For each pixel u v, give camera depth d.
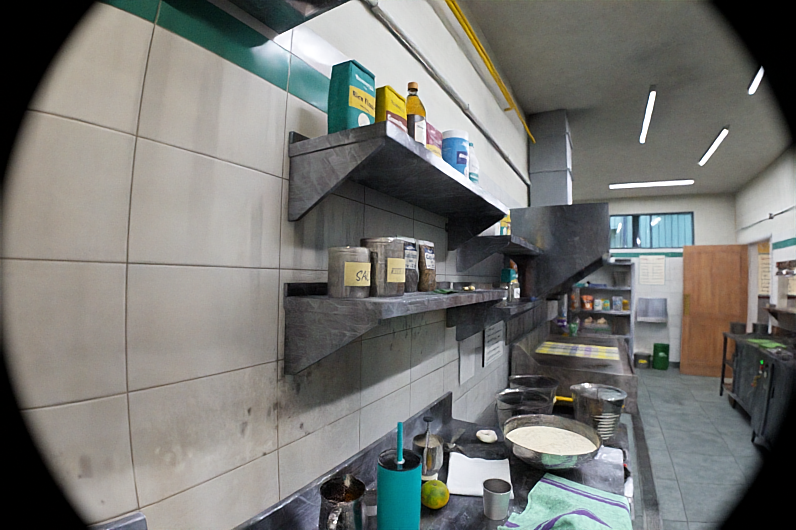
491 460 1.162
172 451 0.551
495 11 1.859
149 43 0.506
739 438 2.790
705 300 5.022
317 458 0.857
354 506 0.708
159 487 0.525
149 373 0.526
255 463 0.698
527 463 1.106
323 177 0.725
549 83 2.595
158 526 0.514
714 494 2.015
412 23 1.281
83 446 0.432
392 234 1.159
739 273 4.744
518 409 1.650
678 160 4.042
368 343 1.045
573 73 2.430
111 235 0.480
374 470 1.028
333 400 0.912
